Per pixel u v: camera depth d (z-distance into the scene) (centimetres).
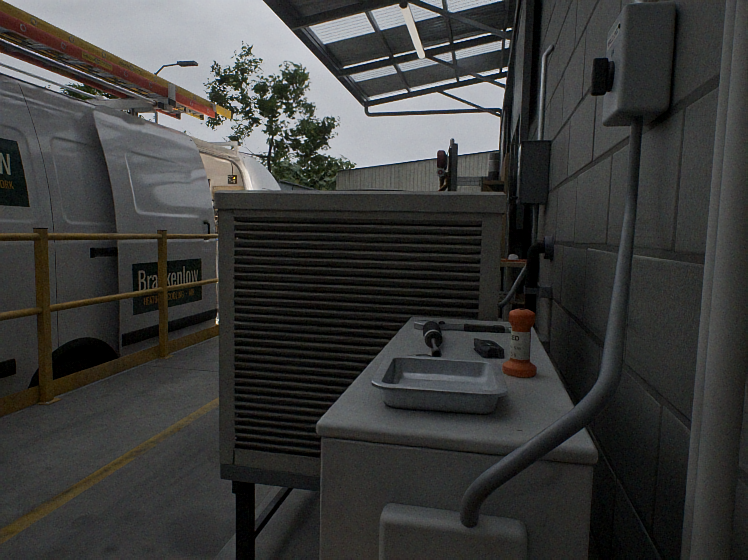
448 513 47.2
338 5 513.3
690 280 63.5
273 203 127.8
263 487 207.8
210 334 486.8
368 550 50.4
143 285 414.0
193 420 278.5
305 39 564.2
